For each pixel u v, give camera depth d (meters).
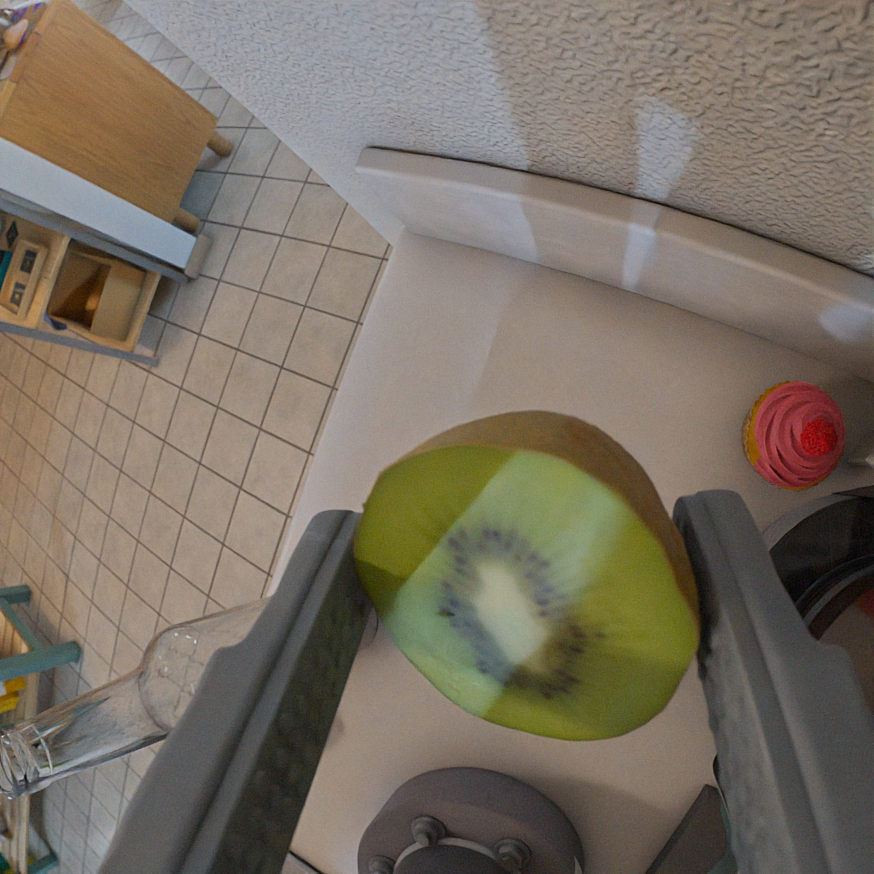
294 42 0.198
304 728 0.063
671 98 0.153
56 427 1.979
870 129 0.116
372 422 0.383
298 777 0.059
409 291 0.380
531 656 0.072
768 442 0.246
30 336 1.250
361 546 0.080
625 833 0.288
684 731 0.284
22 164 1.014
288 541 0.402
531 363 0.343
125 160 1.344
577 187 0.241
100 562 1.802
